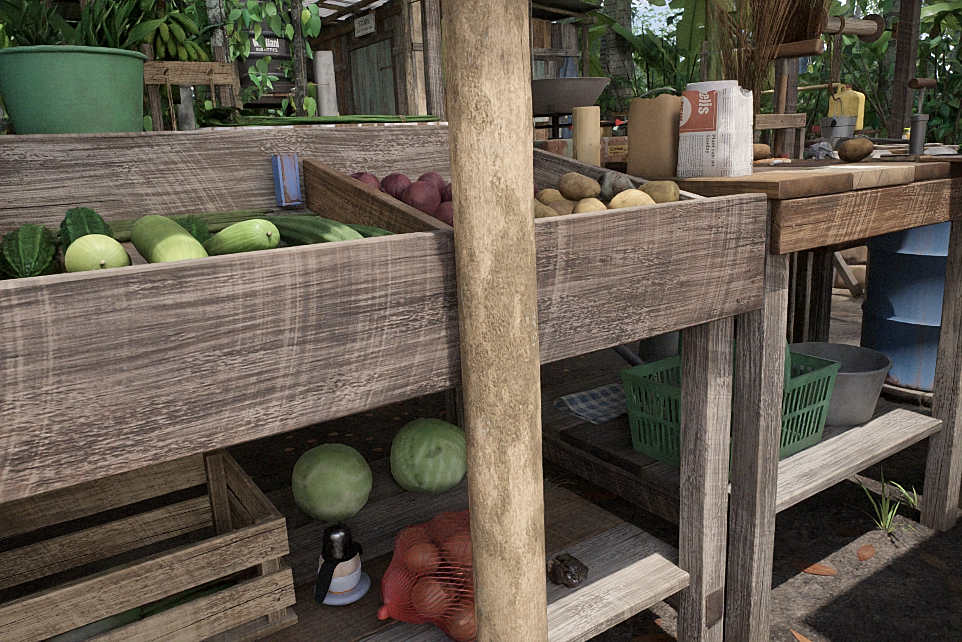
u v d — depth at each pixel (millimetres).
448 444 1430
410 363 729
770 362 1121
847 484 1849
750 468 1168
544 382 2758
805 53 2227
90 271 572
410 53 6635
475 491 744
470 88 640
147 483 1243
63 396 559
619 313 885
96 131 1063
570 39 7708
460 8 627
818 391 1434
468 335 704
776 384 1141
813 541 1599
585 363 2971
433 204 1113
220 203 1110
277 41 8056
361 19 7367
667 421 1387
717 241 966
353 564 1110
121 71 1072
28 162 964
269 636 1059
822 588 1433
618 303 881
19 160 958
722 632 1193
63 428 563
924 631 1296
